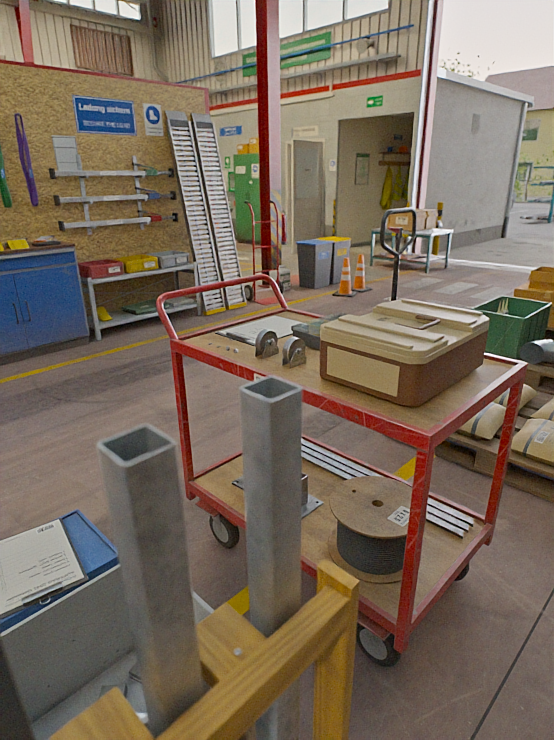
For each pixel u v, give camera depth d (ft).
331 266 21.539
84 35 34.091
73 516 5.116
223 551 6.280
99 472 8.019
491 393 4.074
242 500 5.862
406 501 4.868
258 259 28.929
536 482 7.472
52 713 3.883
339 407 3.900
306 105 30.365
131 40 36.782
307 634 2.246
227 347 5.190
